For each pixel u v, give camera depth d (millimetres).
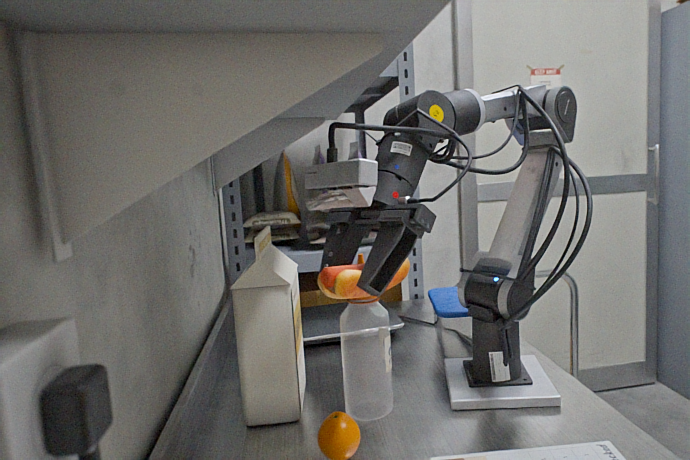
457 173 2317
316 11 315
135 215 559
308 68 369
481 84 2251
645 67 2403
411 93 1206
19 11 287
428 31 2221
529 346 907
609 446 588
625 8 2350
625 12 2352
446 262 2352
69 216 348
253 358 661
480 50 2234
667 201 2468
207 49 354
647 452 576
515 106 714
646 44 2391
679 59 2329
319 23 343
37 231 347
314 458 596
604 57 2355
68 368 290
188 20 321
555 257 2415
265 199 2158
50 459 273
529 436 620
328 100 776
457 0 2182
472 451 595
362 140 2087
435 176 2297
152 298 600
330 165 532
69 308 386
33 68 327
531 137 795
